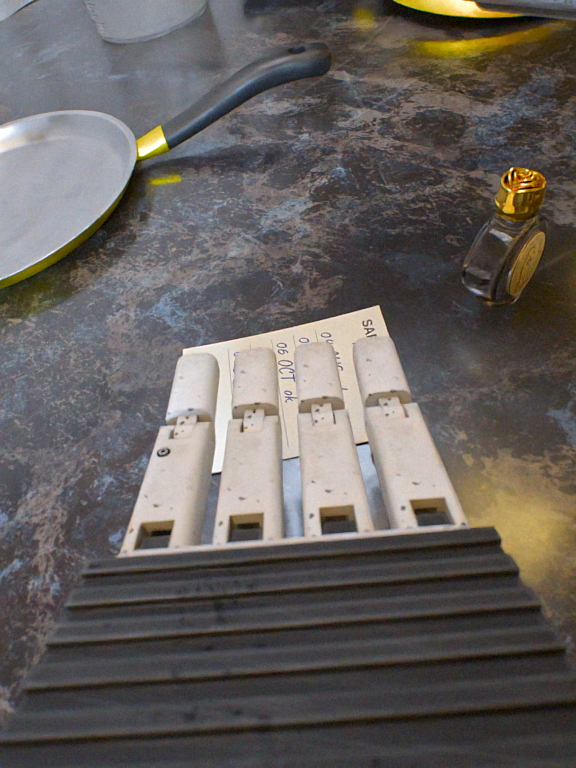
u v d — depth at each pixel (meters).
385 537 0.087
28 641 0.195
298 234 0.306
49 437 0.251
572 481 0.193
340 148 0.351
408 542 0.085
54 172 0.399
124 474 0.231
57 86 0.505
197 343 0.269
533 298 0.247
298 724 0.059
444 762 0.053
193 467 0.127
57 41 0.583
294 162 0.351
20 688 0.186
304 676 0.065
